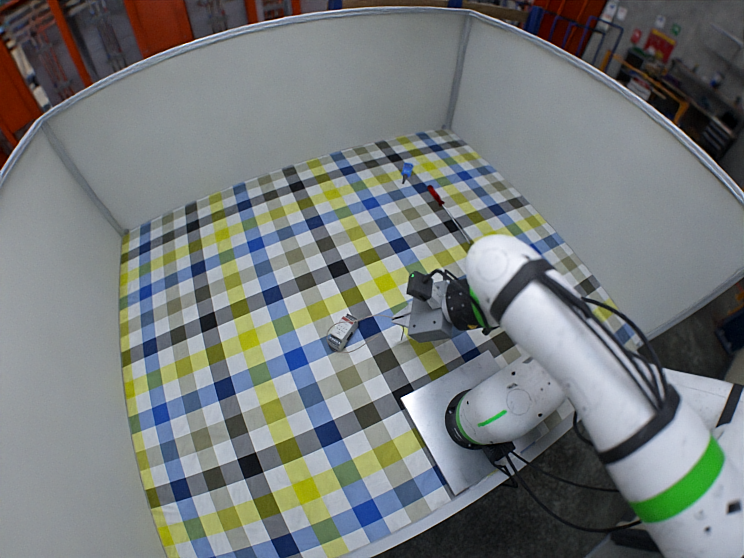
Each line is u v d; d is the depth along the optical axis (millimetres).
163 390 707
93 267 730
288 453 659
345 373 772
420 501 614
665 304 715
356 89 1037
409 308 658
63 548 234
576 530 1163
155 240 975
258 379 749
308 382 754
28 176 449
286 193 1102
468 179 1186
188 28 1707
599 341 283
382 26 852
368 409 727
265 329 823
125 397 681
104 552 316
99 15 1222
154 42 1637
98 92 564
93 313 669
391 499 616
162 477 587
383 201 1093
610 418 247
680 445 186
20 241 409
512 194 1157
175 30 1659
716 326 1833
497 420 480
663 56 3458
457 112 1285
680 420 199
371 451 674
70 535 267
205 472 612
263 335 813
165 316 822
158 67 627
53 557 203
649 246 717
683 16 2587
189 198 1060
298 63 853
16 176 400
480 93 1099
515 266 352
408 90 1135
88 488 382
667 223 635
